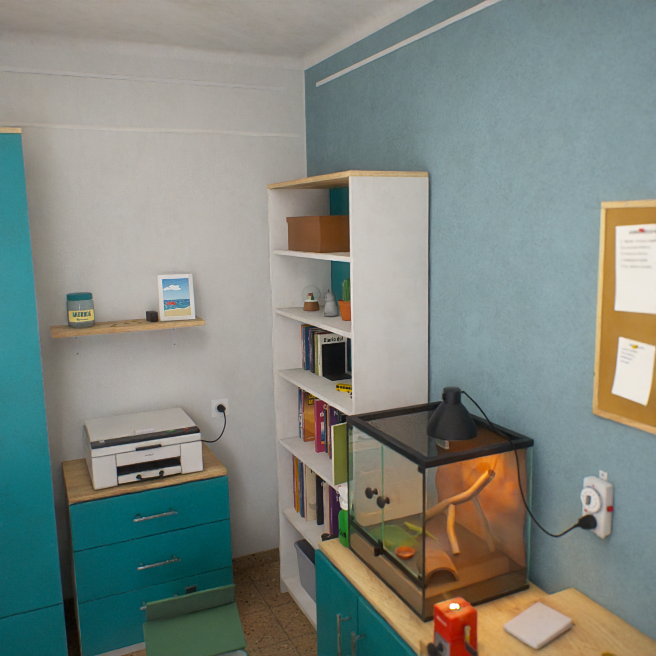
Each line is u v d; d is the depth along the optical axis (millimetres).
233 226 3060
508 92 1855
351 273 2157
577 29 1613
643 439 1536
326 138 2957
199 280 3024
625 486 1594
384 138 2496
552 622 1593
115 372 2914
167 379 3019
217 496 2700
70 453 2876
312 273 2940
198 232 2993
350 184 2112
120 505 2532
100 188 2789
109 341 2886
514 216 1875
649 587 1554
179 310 2870
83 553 2495
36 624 2337
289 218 2722
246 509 3275
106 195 2803
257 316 3168
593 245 1624
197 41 2750
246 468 3246
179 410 2937
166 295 2859
